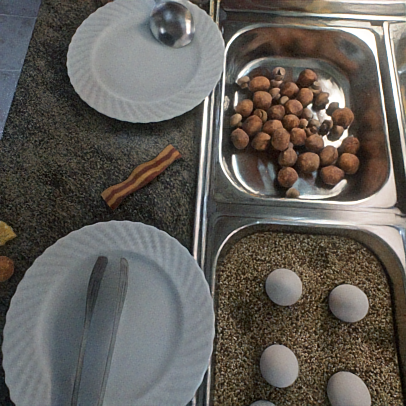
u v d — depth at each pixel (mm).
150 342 380
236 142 510
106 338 381
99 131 477
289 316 413
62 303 393
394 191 441
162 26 507
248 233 440
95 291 380
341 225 425
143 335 382
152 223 433
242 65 571
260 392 382
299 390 384
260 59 579
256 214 430
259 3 550
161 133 477
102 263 387
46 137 473
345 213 433
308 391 383
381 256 429
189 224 433
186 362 365
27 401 349
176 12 507
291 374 356
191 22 515
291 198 438
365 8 549
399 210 434
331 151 497
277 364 357
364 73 531
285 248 439
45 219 434
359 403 343
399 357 395
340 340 400
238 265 429
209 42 510
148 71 503
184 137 475
